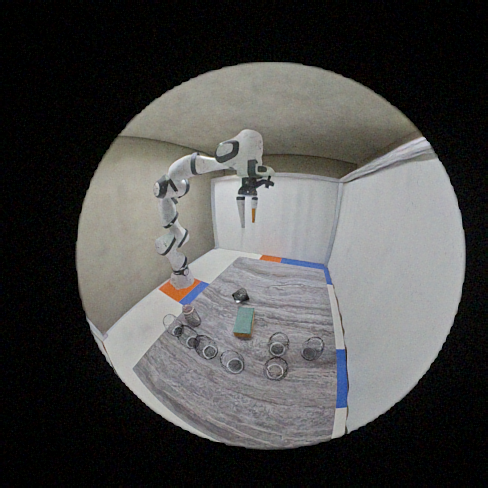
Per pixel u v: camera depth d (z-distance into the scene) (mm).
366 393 134
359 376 216
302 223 1020
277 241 1148
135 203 584
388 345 176
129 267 618
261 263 1081
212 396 207
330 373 300
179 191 476
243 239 1228
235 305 635
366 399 117
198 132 656
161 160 667
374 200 371
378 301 292
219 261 1077
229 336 459
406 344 120
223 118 537
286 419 154
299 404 204
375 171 326
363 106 225
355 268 530
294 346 431
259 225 1122
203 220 1570
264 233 1150
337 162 1284
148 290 824
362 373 212
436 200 84
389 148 485
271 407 198
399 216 232
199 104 304
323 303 664
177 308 544
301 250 1123
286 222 1053
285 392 251
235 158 320
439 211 82
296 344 440
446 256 72
